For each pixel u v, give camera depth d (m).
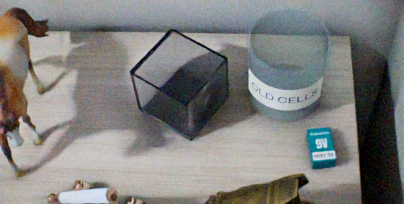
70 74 0.820
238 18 0.835
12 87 0.665
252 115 0.770
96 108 0.788
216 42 0.835
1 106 0.611
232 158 0.739
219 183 0.722
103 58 0.831
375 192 0.940
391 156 0.838
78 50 0.841
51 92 0.806
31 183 0.735
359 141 1.066
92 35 0.854
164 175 0.731
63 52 0.841
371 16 0.811
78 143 0.761
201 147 0.749
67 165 0.745
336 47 0.820
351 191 0.706
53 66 0.829
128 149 0.753
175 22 0.850
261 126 0.760
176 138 0.758
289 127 0.757
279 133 0.754
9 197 0.726
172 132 0.763
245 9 0.819
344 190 0.707
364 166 1.045
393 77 0.841
